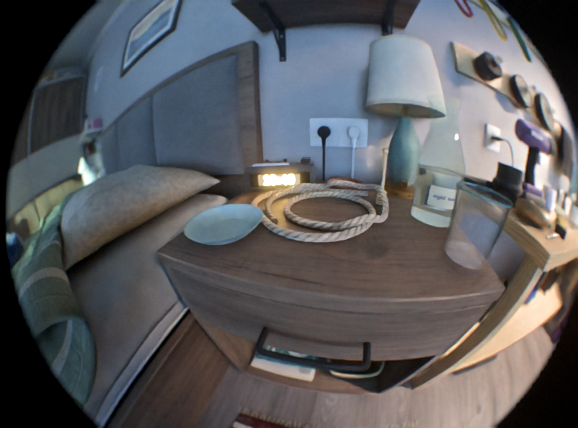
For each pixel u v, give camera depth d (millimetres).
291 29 354
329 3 222
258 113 485
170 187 335
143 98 515
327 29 334
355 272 165
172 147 545
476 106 294
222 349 319
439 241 196
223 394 355
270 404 343
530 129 101
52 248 64
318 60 391
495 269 467
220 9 326
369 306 136
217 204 467
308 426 264
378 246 202
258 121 493
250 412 306
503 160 316
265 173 406
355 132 429
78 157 872
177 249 205
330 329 166
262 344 173
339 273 166
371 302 134
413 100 234
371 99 305
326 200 354
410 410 236
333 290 146
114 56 443
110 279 164
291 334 190
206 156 526
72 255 110
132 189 259
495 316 149
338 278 160
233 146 502
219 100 438
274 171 402
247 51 379
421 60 198
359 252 195
